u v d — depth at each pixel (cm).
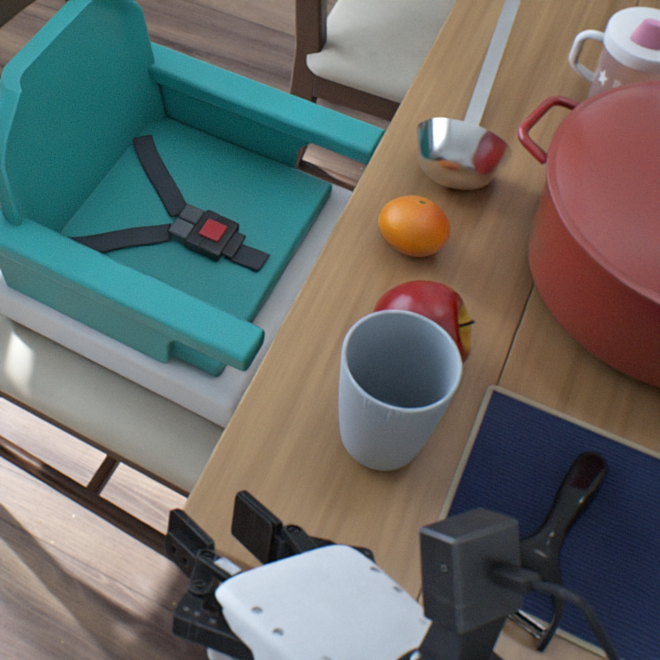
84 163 120.3
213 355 100.7
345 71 150.6
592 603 73.1
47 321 115.9
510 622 72.6
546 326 88.1
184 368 110.0
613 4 114.8
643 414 82.6
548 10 114.4
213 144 128.1
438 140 93.9
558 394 83.9
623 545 75.7
